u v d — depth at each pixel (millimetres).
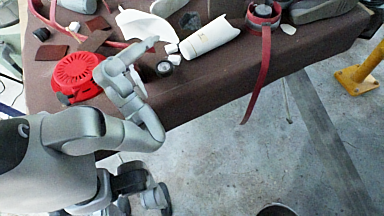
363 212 1277
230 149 1513
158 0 816
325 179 1384
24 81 791
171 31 795
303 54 833
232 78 759
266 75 854
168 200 1338
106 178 706
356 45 1911
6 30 1490
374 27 1830
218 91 778
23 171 370
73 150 406
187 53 752
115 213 1106
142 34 867
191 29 873
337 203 1314
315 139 1511
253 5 849
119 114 695
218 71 759
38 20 955
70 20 945
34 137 384
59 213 719
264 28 772
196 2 959
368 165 1412
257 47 811
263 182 1395
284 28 845
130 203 1375
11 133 378
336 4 815
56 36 899
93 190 560
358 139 1499
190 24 877
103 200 677
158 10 838
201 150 1521
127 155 1531
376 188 1342
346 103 1639
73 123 403
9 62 1543
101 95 742
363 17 851
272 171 1425
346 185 1353
